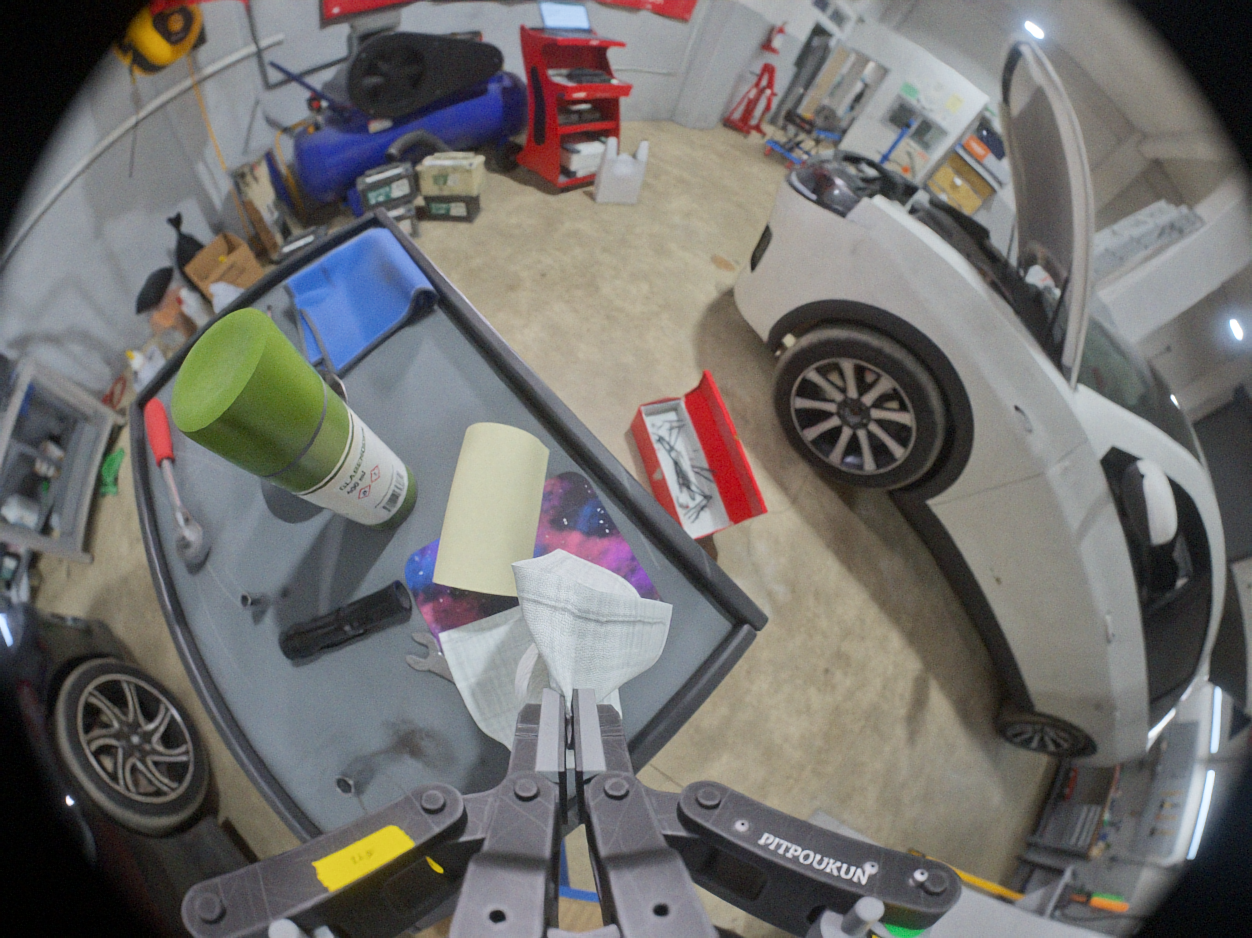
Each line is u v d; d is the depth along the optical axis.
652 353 1.549
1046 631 0.856
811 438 1.448
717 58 2.055
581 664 0.101
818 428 1.404
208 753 0.446
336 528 0.232
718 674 0.259
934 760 1.204
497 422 0.301
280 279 0.277
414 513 0.257
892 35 1.916
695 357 1.605
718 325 1.724
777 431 1.585
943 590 1.582
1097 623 0.599
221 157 0.525
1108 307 1.075
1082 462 0.570
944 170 3.602
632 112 2.528
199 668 0.132
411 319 0.308
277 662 0.177
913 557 1.585
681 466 1.250
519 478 0.235
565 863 0.586
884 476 1.242
